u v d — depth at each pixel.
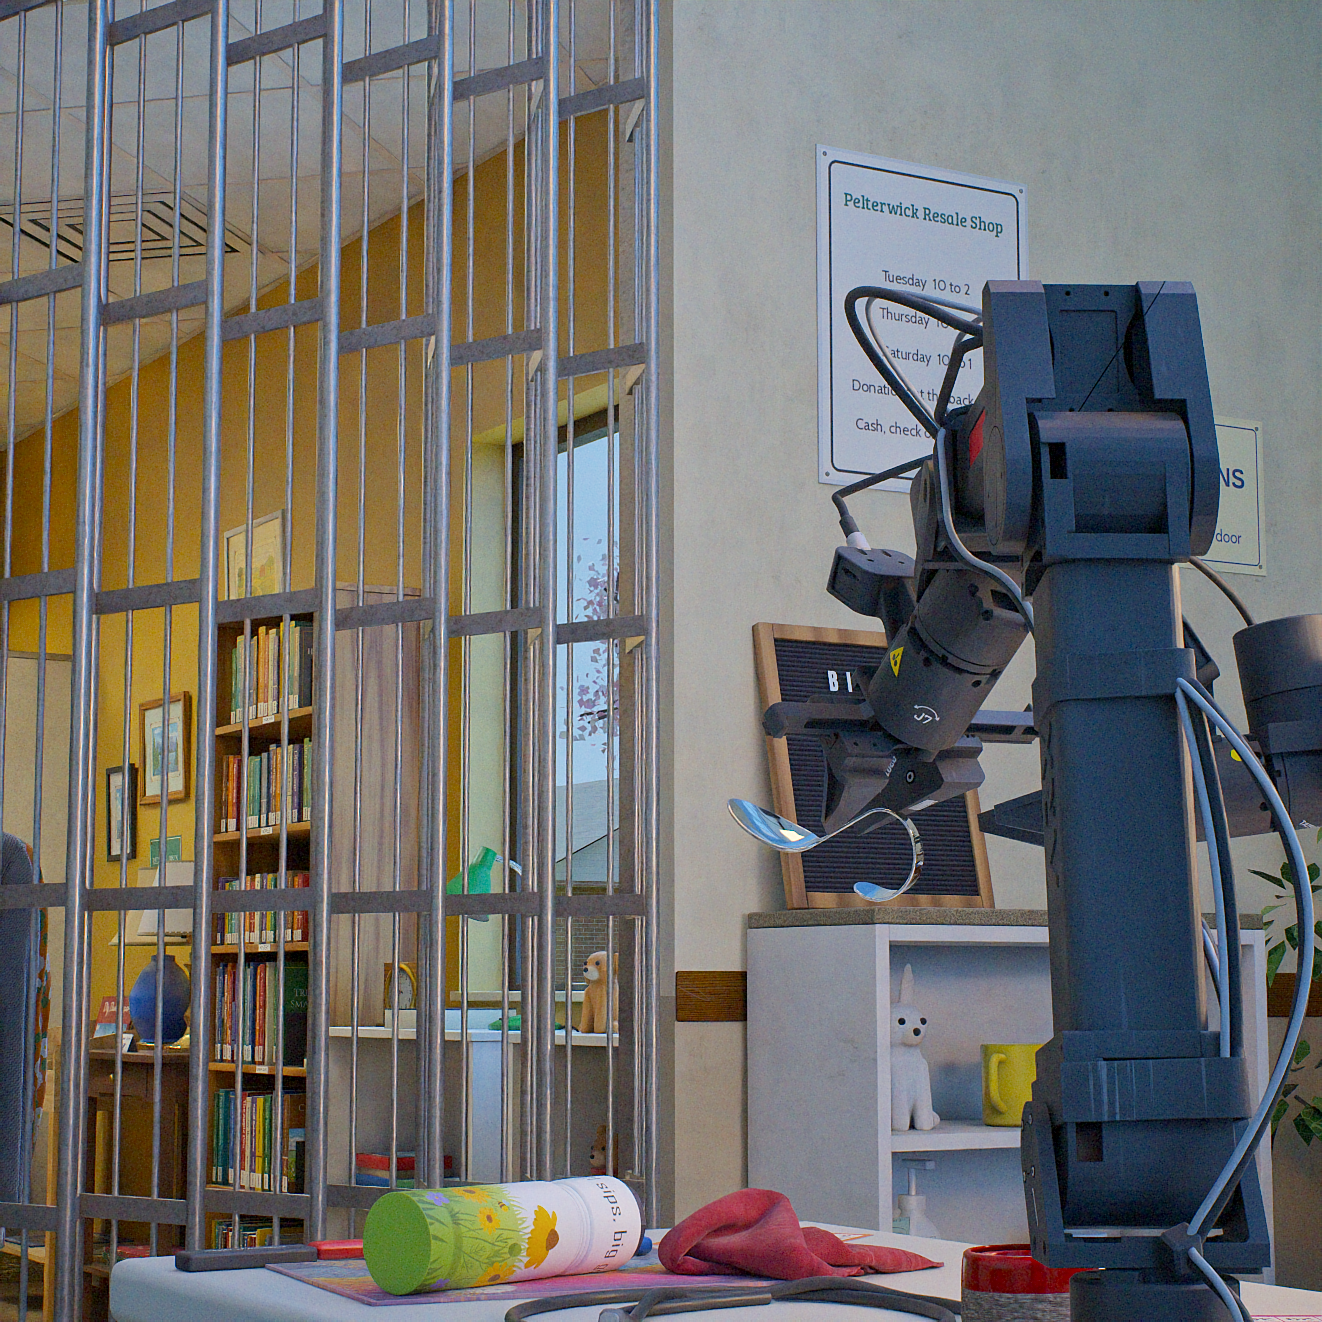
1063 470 1.039
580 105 3.163
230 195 6.656
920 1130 3.019
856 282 3.359
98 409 2.885
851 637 3.279
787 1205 1.744
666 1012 3.131
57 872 8.543
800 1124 3.031
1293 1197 3.576
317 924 2.769
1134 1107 0.957
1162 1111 0.956
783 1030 3.074
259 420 7.554
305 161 6.383
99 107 2.738
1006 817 1.435
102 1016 8.140
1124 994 0.979
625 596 3.218
